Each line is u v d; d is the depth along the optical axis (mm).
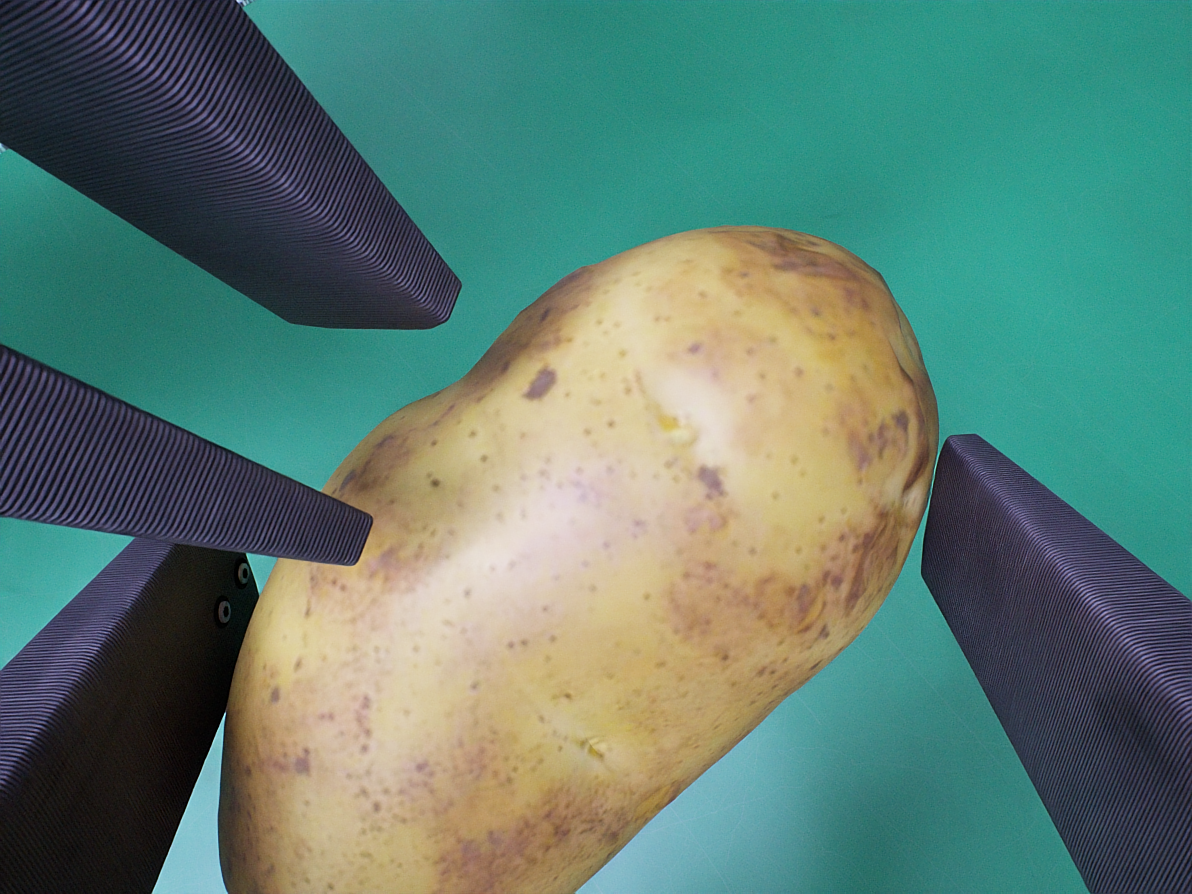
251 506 50
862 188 343
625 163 353
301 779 78
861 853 260
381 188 57
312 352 330
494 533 80
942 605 96
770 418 81
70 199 363
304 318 72
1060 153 344
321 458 315
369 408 321
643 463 80
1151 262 325
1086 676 67
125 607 74
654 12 381
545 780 81
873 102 358
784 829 264
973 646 88
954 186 341
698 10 380
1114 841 64
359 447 93
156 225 61
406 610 79
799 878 259
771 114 358
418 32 384
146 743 75
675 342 83
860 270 94
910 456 88
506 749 79
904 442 87
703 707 85
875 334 87
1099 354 313
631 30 378
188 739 82
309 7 394
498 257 341
